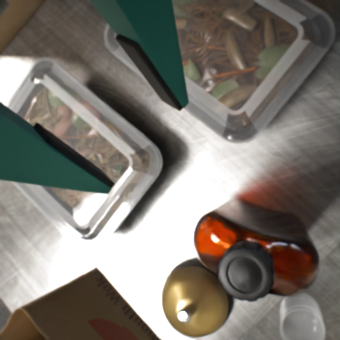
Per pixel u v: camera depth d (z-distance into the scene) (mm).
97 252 464
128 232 451
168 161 435
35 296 751
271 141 397
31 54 505
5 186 783
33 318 458
